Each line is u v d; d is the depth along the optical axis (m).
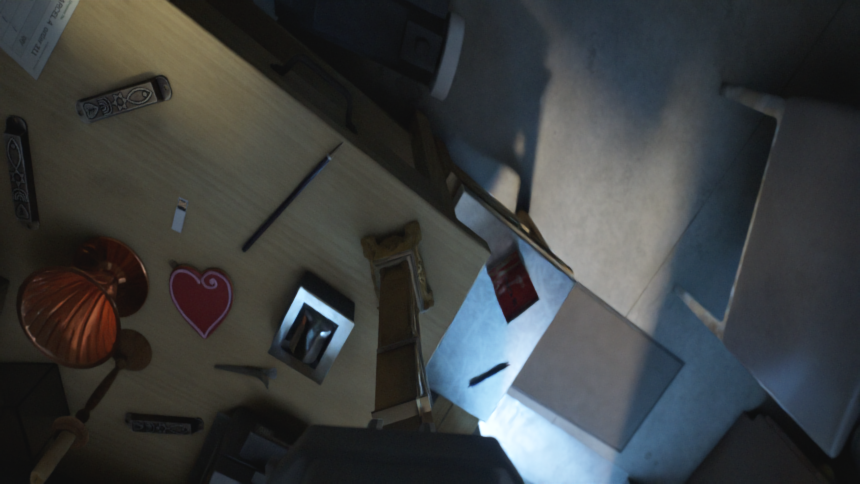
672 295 1.826
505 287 1.047
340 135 0.582
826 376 1.164
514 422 1.940
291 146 0.578
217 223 0.599
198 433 0.706
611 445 2.060
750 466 1.978
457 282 0.674
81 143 0.546
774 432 1.946
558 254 1.697
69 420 0.515
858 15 1.532
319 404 0.717
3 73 0.511
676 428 2.081
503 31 1.407
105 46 0.515
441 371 1.228
